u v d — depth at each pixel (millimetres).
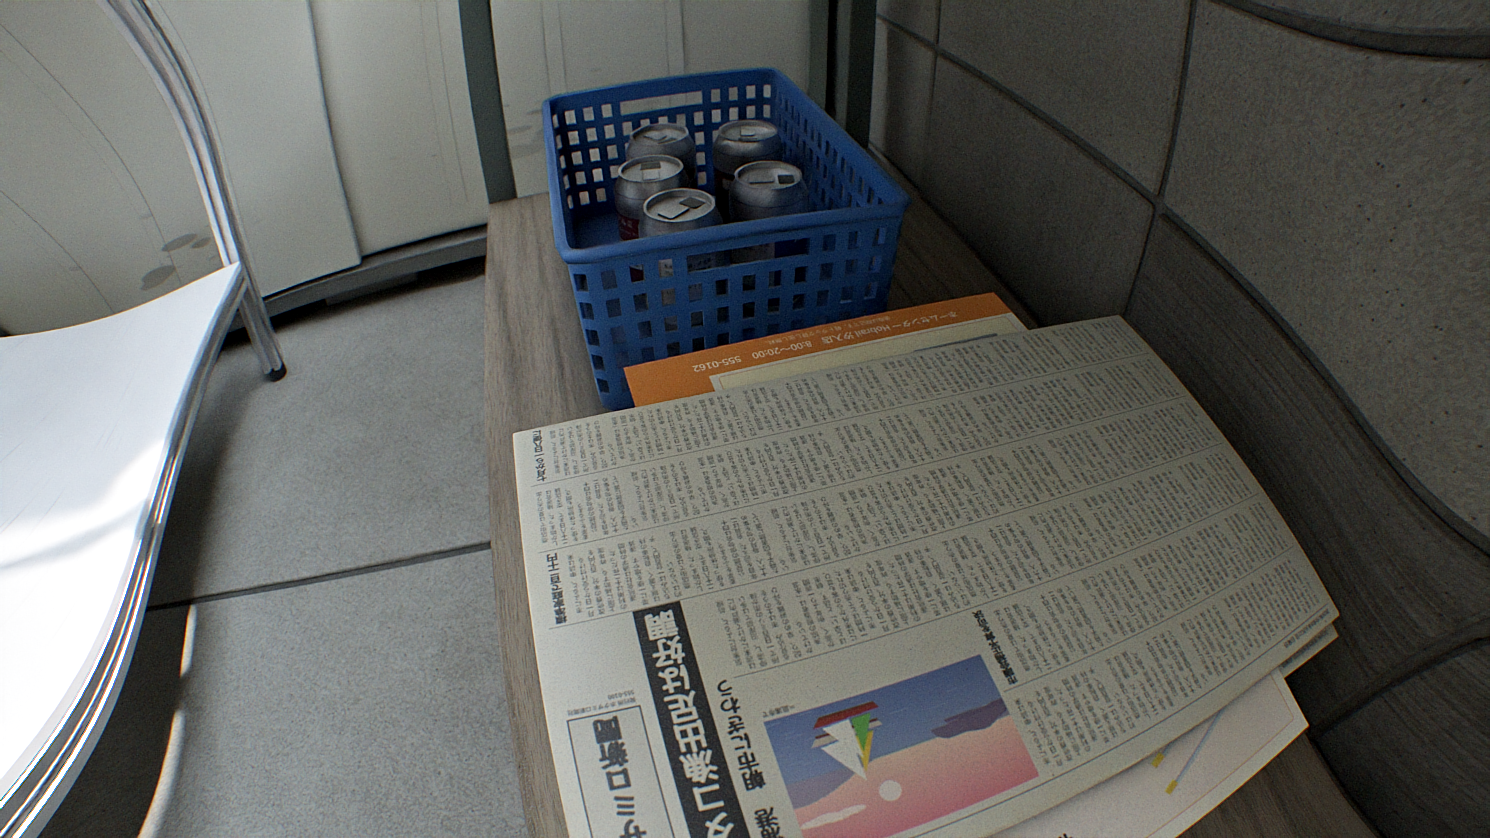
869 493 366
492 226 790
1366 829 304
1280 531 339
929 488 368
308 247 982
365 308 1096
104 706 395
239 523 779
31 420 590
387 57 845
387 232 1048
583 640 309
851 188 598
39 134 686
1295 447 403
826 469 378
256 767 551
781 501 363
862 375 429
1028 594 322
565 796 259
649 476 375
